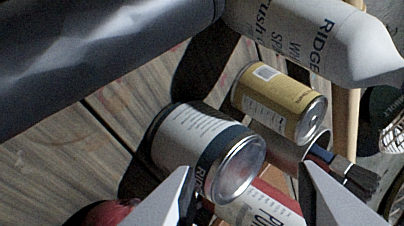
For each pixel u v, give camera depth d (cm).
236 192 50.2
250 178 51.6
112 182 45.5
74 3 26.5
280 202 61.8
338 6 42.9
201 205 65.5
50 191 38.9
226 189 47.7
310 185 14.7
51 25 25.5
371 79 43.2
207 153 44.4
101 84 29.2
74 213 42.9
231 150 44.5
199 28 34.2
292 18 42.7
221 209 62.3
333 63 42.3
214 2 33.7
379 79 43.3
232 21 46.3
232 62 54.0
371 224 11.2
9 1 25.6
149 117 45.6
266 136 65.3
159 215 11.5
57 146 37.1
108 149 42.6
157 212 11.7
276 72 57.5
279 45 44.7
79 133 38.5
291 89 55.3
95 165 42.2
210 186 44.6
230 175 46.8
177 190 13.5
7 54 24.0
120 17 28.0
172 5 30.6
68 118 36.7
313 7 42.6
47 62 25.3
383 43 42.3
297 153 63.9
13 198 35.9
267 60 61.4
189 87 49.0
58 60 25.7
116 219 41.8
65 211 41.7
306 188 15.1
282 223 59.9
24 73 24.5
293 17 42.7
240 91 56.2
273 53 61.9
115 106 40.7
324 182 14.6
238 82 56.2
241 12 44.8
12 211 36.4
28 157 35.2
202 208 66.4
